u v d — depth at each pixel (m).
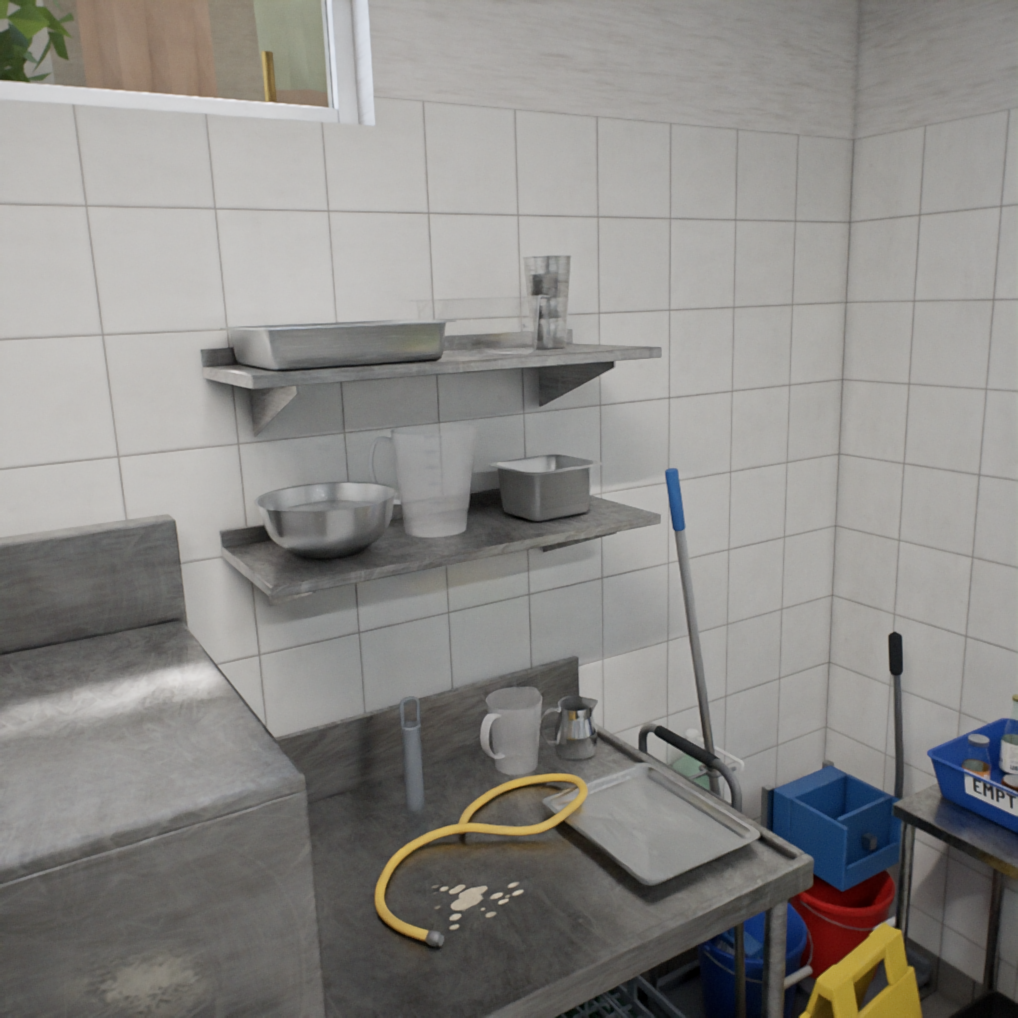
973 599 2.198
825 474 2.461
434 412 1.820
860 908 2.225
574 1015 2.123
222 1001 1.010
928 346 2.205
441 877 1.558
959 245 2.102
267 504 1.593
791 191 2.219
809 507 2.450
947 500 2.219
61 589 1.439
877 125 2.237
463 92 1.736
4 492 1.450
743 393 2.251
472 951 1.378
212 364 1.568
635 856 1.596
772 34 2.104
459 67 1.723
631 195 1.977
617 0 1.876
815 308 2.332
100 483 1.521
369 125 1.653
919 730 2.380
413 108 1.690
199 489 1.607
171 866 0.953
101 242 1.461
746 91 2.093
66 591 1.443
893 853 2.294
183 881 0.963
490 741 2.009
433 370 1.470
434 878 1.555
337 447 1.727
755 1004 2.105
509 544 1.604
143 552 1.494
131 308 1.500
